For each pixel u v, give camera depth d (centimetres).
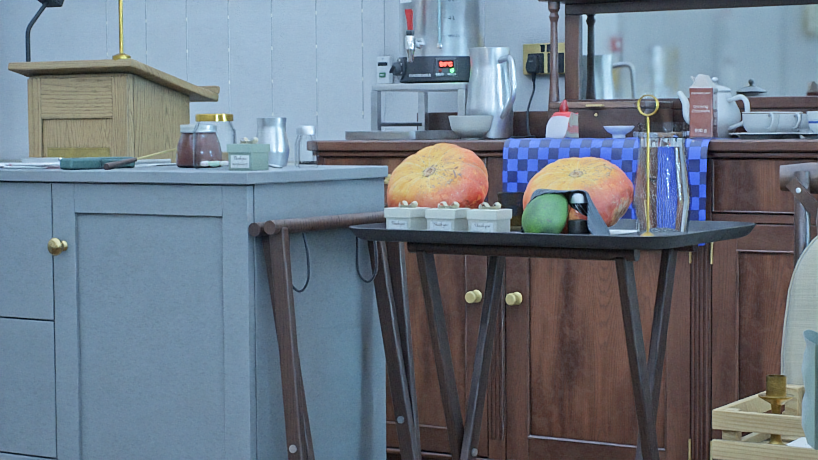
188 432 320.0
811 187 297.5
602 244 272.1
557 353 439.0
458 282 452.9
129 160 331.9
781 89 454.6
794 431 253.9
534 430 443.7
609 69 479.8
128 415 327.3
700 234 278.5
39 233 335.4
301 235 322.8
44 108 434.9
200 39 560.8
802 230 295.6
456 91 499.5
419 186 308.2
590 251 282.6
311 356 326.6
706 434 418.2
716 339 415.9
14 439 341.9
